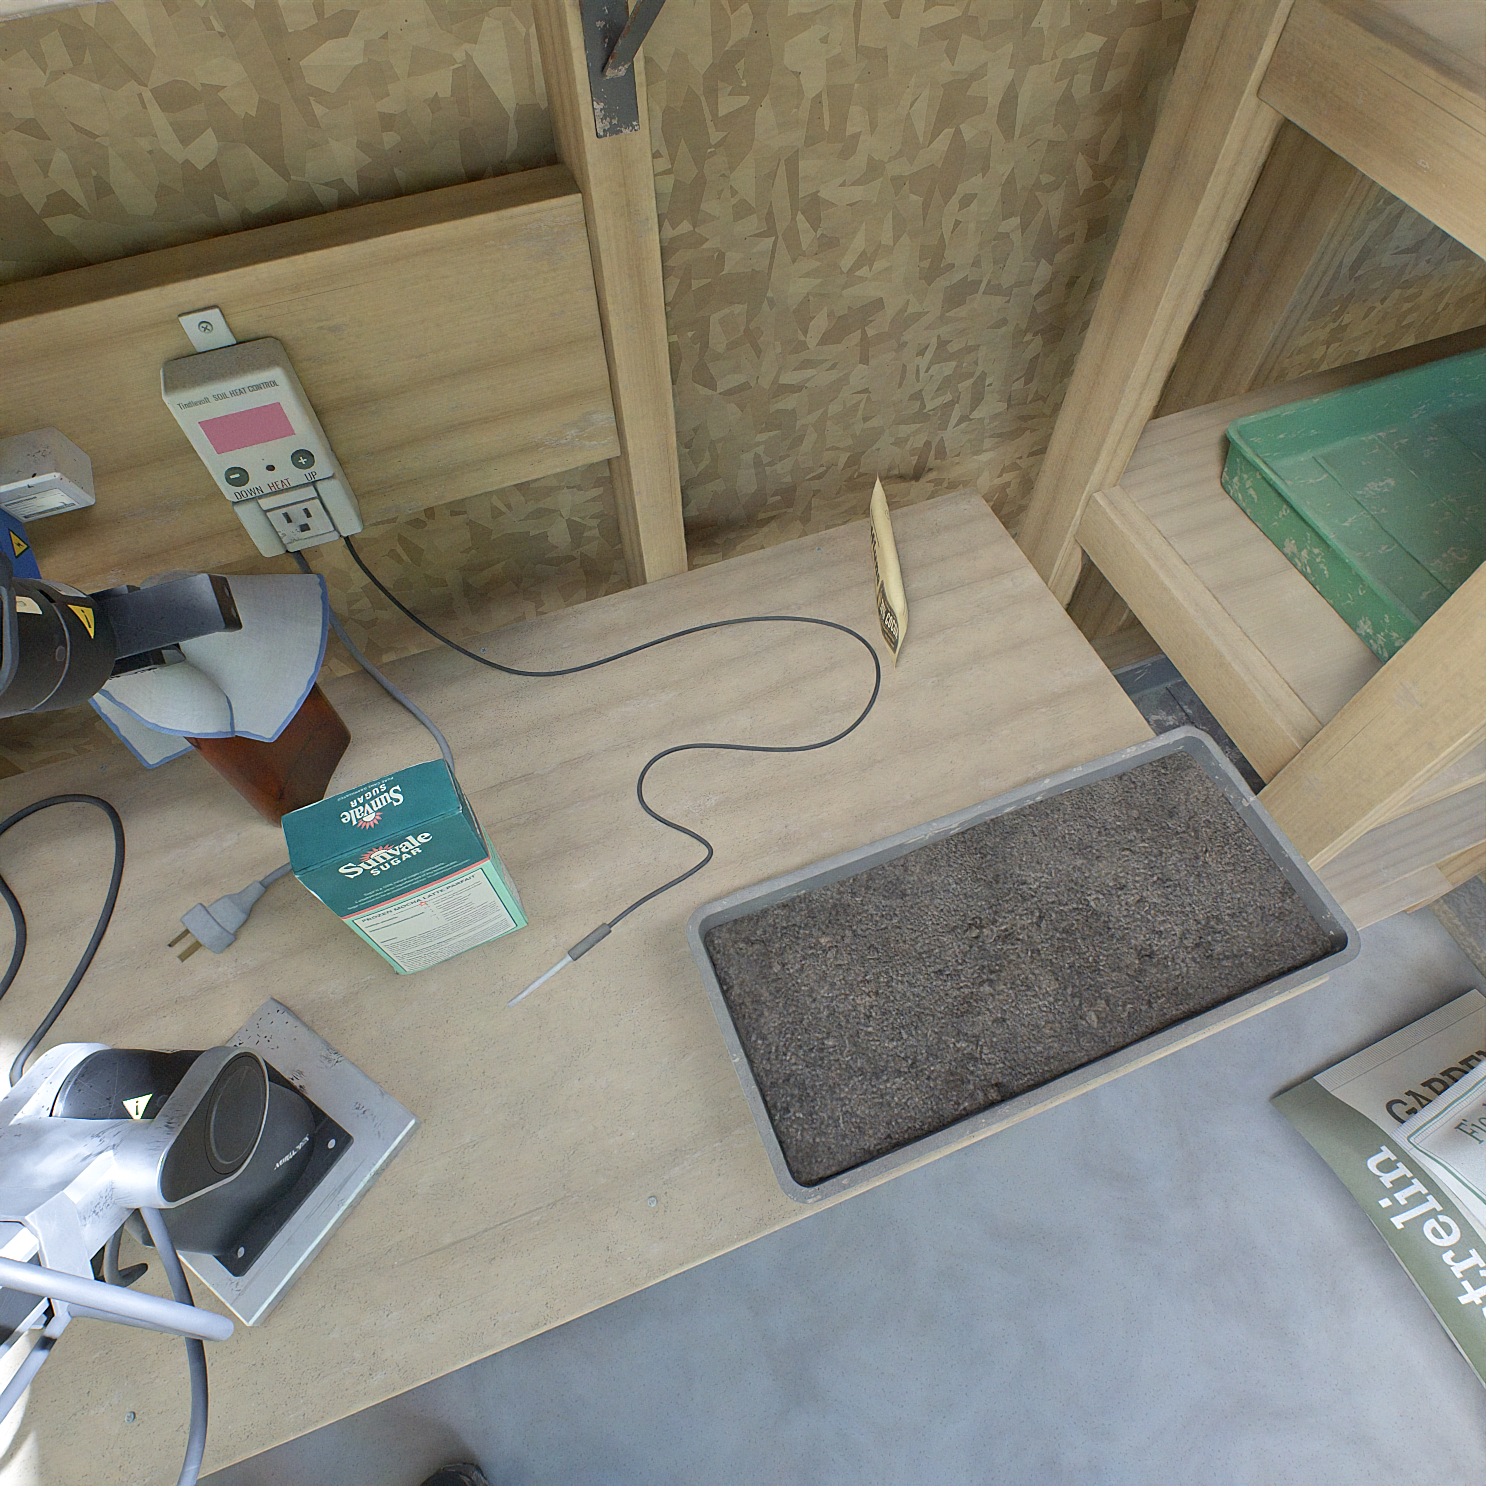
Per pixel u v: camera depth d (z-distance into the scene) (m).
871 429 0.879
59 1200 0.358
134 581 0.637
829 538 0.825
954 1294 1.269
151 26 0.456
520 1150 0.564
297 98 0.504
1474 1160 1.185
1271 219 0.804
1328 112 0.510
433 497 0.675
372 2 0.482
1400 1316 1.248
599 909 0.645
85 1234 0.368
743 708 0.731
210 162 0.513
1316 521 0.725
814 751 0.711
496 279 0.562
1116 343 0.721
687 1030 0.601
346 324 0.550
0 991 0.609
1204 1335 1.240
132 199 0.513
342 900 0.509
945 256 0.750
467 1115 0.575
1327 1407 1.195
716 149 0.613
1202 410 0.883
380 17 0.489
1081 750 0.709
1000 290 0.800
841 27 0.579
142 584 0.522
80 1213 0.365
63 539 0.592
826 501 0.938
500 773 0.702
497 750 0.713
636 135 0.502
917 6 0.585
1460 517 0.803
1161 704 1.157
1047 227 0.764
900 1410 1.200
